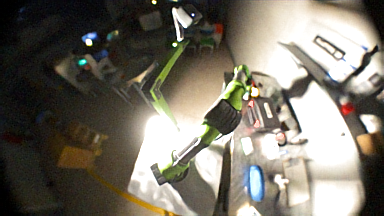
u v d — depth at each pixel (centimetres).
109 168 123.4
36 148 136.2
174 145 47.8
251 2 101.3
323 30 21.3
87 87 213.5
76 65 149.8
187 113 172.5
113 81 126.0
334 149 18.8
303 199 22.6
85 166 103.9
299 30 40.8
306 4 25.4
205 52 297.8
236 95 21.3
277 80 78.1
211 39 249.3
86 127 151.4
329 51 21.7
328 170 18.4
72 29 711.7
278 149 45.8
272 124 46.2
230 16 231.7
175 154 24.9
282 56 68.4
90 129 158.8
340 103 15.8
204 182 41.8
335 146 18.6
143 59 140.8
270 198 30.9
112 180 111.3
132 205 89.8
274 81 79.8
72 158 84.4
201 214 31.8
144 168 48.8
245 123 60.8
